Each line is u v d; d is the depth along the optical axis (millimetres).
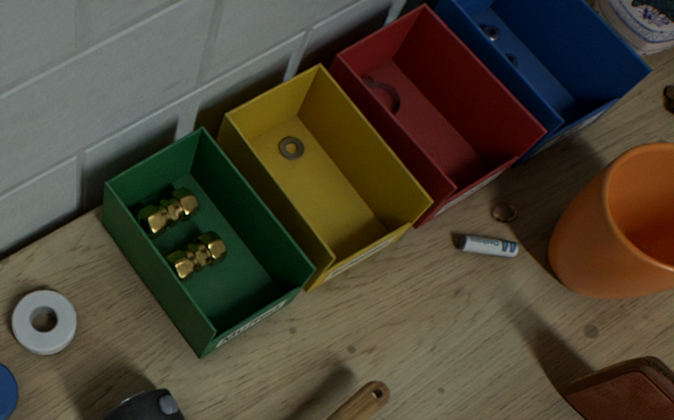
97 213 688
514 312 653
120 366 646
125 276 670
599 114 680
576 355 640
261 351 647
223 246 646
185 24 541
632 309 651
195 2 524
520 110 627
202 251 645
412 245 673
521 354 642
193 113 673
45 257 676
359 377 639
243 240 671
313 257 617
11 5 427
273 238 618
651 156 595
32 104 523
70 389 641
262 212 611
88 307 662
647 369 541
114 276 670
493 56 648
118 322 657
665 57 724
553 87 713
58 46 483
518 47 727
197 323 597
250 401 635
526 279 661
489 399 631
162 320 657
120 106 592
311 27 657
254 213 624
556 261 645
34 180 620
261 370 642
